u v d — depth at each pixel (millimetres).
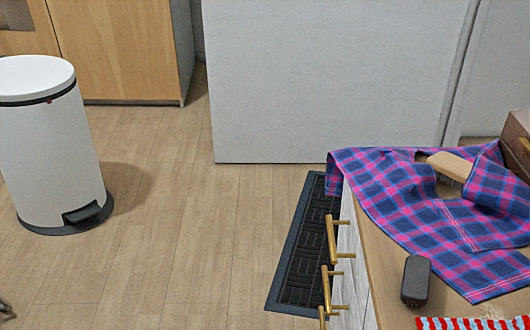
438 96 2184
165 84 2728
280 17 1992
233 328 1701
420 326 788
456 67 2154
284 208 2163
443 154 1074
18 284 1864
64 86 1798
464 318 799
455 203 1009
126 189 2274
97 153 2493
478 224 959
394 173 1027
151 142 2564
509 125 1082
